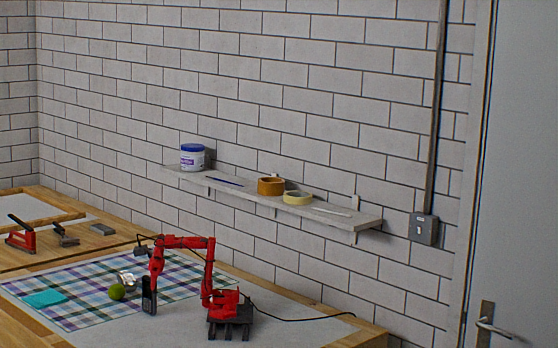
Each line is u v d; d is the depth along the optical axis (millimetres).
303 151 2748
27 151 4209
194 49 3133
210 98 3096
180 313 2571
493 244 2218
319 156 2693
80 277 2865
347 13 2518
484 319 2244
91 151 3835
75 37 3816
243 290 2778
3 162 4127
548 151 2053
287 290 2783
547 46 2017
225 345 2346
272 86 2824
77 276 2874
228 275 2920
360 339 2397
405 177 2426
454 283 2321
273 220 2909
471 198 2241
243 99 2951
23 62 4097
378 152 2495
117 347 2317
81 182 3947
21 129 4161
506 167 2156
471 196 2240
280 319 2518
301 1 2663
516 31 2080
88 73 3765
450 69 2253
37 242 3301
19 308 2576
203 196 3209
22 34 4063
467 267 2288
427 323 2428
